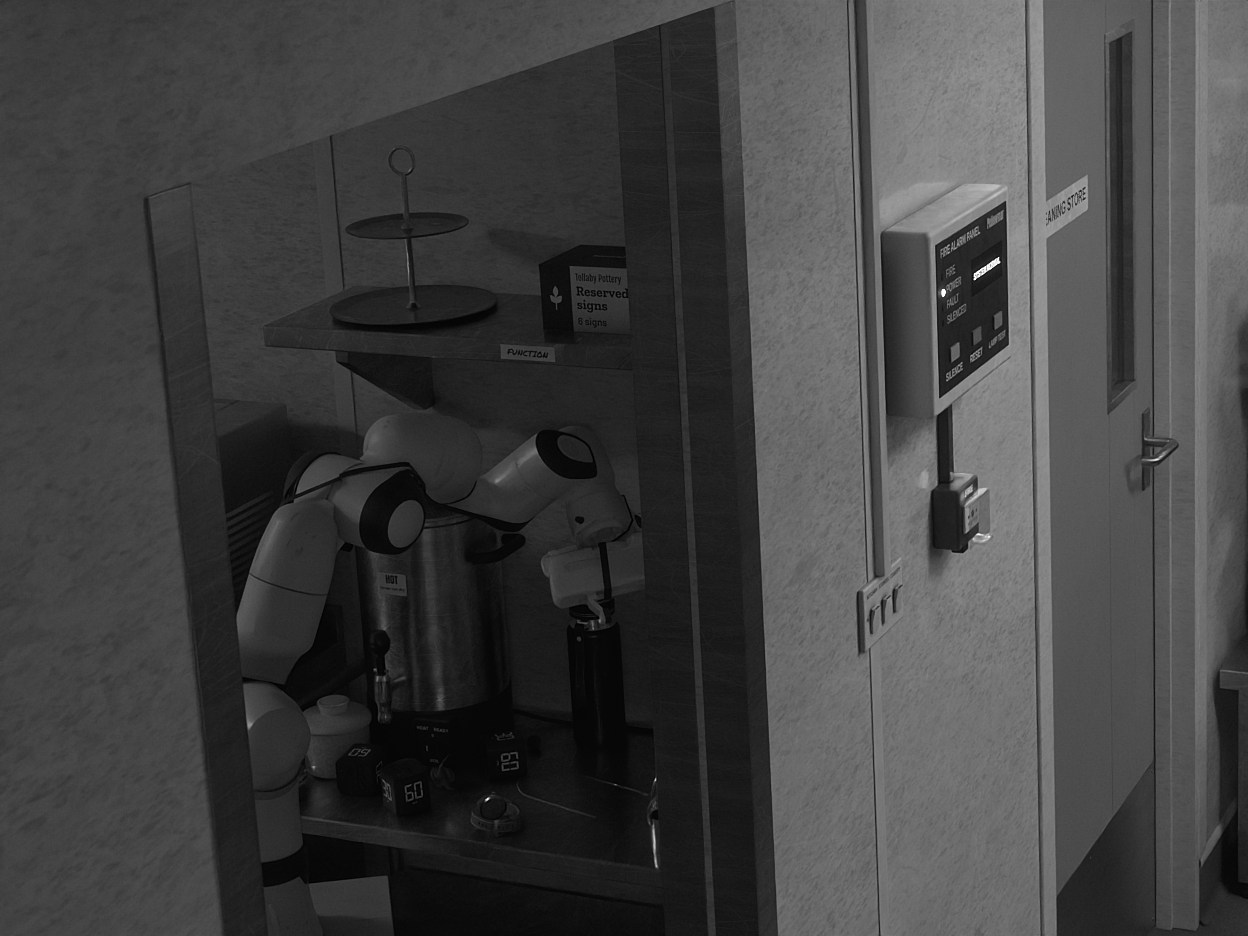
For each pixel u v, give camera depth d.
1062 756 4.746
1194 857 5.355
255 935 2.310
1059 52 4.442
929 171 3.701
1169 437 5.128
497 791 4.142
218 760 2.240
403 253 4.402
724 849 3.318
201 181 4.535
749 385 3.184
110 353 2.076
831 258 3.399
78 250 2.032
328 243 4.457
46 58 1.983
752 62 3.135
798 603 3.380
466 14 2.531
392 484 3.722
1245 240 5.384
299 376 4.557
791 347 3.301
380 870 4.767
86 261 2.041
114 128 2.061
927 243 3.516
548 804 4.084
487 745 4.167
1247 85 5.307
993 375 4.013
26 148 1.969
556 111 4.211
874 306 3.508
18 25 1.952
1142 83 4.904
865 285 3.505
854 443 3.517
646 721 4.446
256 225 4.511
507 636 4.518
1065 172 4.519
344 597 4.642
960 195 3.734
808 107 3.296
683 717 3.292
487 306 4.205
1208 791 5.430
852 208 3.452
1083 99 4.582
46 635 2.029
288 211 4.476
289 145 2.278
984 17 3.862
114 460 2.090
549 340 4.017
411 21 2.442
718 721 3.272
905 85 3.593
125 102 2.071
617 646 4.258
